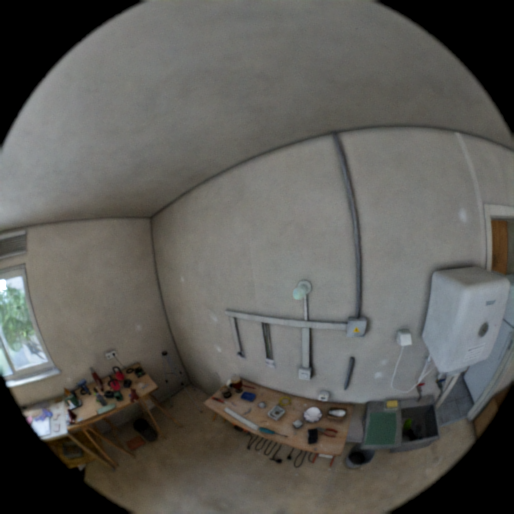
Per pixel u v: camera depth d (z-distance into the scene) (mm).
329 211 730
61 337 598
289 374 978
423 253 500
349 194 645
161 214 1564
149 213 1573
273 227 900
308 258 821
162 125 433
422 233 492
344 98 364
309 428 637
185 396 1641
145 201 1198
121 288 1361
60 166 259
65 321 693
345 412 672
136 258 1556
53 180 286
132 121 334
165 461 523
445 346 262
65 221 761
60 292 699
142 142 484
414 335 535
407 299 563
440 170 360
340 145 630
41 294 478
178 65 184
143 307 1577
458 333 214
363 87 274
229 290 1142
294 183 798
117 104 215
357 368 721
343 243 717
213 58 194
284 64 241
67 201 545
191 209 1258
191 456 693
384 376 624
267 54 201
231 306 1157
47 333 449
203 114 447
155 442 736
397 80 165
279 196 853
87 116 168
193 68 214
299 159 758
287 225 856
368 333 685
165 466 456
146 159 626
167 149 612
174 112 387
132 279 1494
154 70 165
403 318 576
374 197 601
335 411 689
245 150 794
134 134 409
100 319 1076
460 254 364
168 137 525
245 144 732
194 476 440
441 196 393
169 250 1534
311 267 819
